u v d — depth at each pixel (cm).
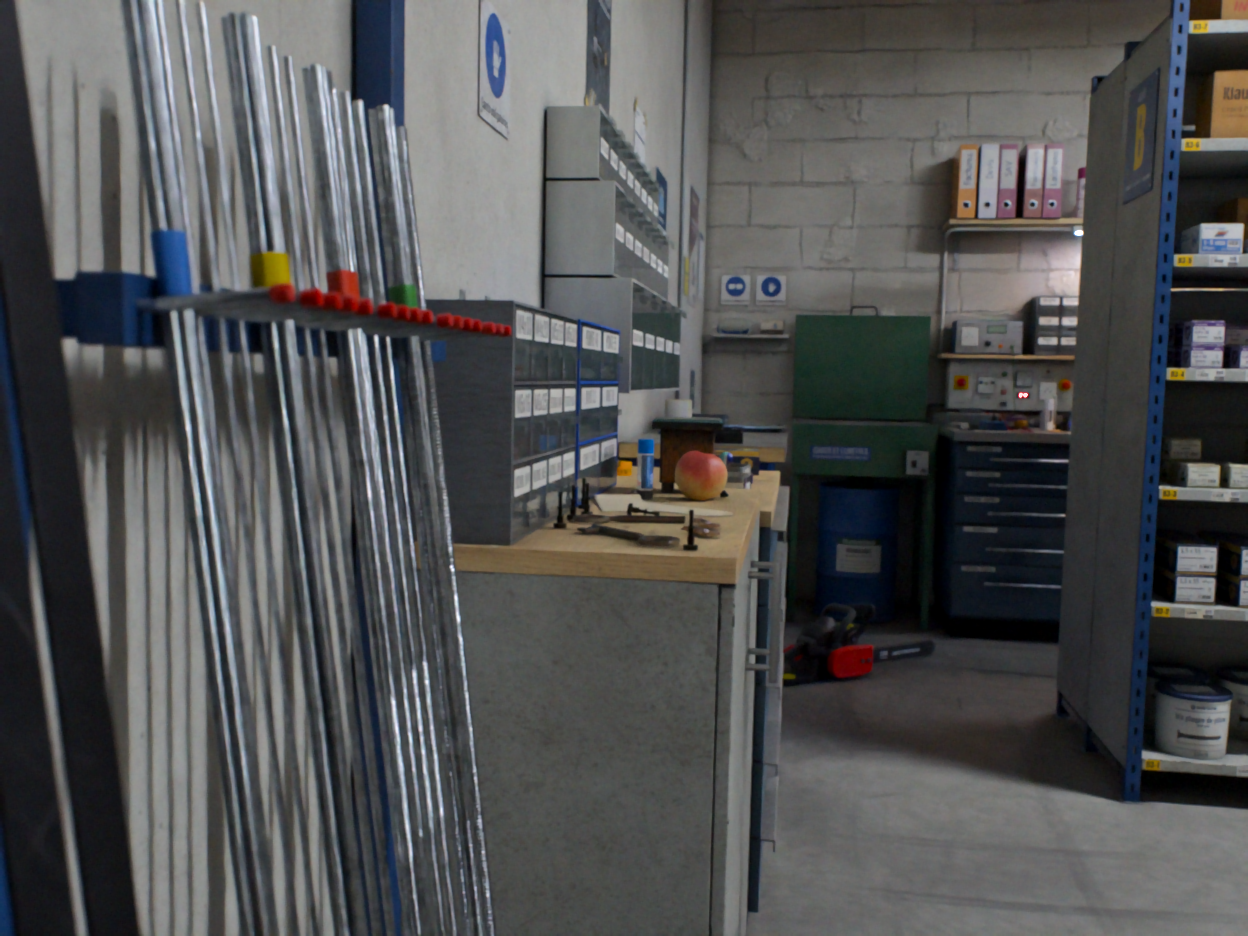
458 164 154.6
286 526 76.9
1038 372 523.1
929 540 497.8
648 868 127.0
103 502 77.8
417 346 101.9
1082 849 266.7
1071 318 515.9
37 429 43.7
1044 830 277.5
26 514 63.2
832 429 499.1
